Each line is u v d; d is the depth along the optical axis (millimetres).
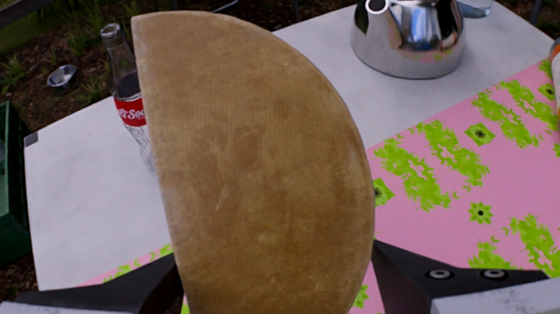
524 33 559
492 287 89
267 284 124
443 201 383
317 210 126
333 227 126
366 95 491
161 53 130
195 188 126
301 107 129
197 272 124
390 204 388
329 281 125
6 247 1103
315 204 126
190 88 129
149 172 444
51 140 495
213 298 123
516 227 355
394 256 122
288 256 125
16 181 1192
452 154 419
